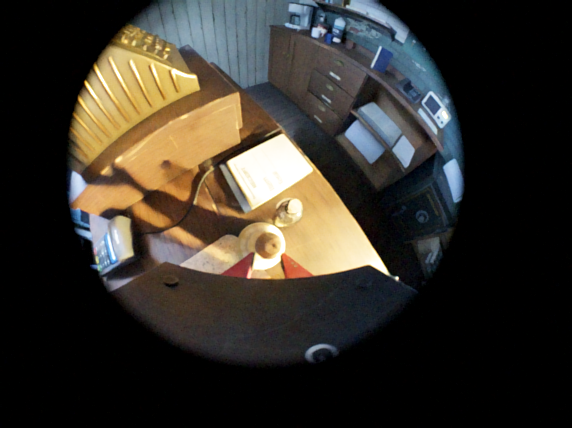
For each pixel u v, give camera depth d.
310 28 1.183
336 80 1.009
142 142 0.170
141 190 0.241
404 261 0.882
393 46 0.622
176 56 0.238
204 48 1.115
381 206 1.084
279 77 1.636
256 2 0.883
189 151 0.257
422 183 0.630
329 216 0.264
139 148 0.172
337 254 0.229
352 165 1.386
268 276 0.208
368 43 0.810
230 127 0.275
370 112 1.011
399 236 0.934
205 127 0.238
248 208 0.260
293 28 1.104
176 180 0.284
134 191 0.228
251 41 1.311
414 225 0.743
